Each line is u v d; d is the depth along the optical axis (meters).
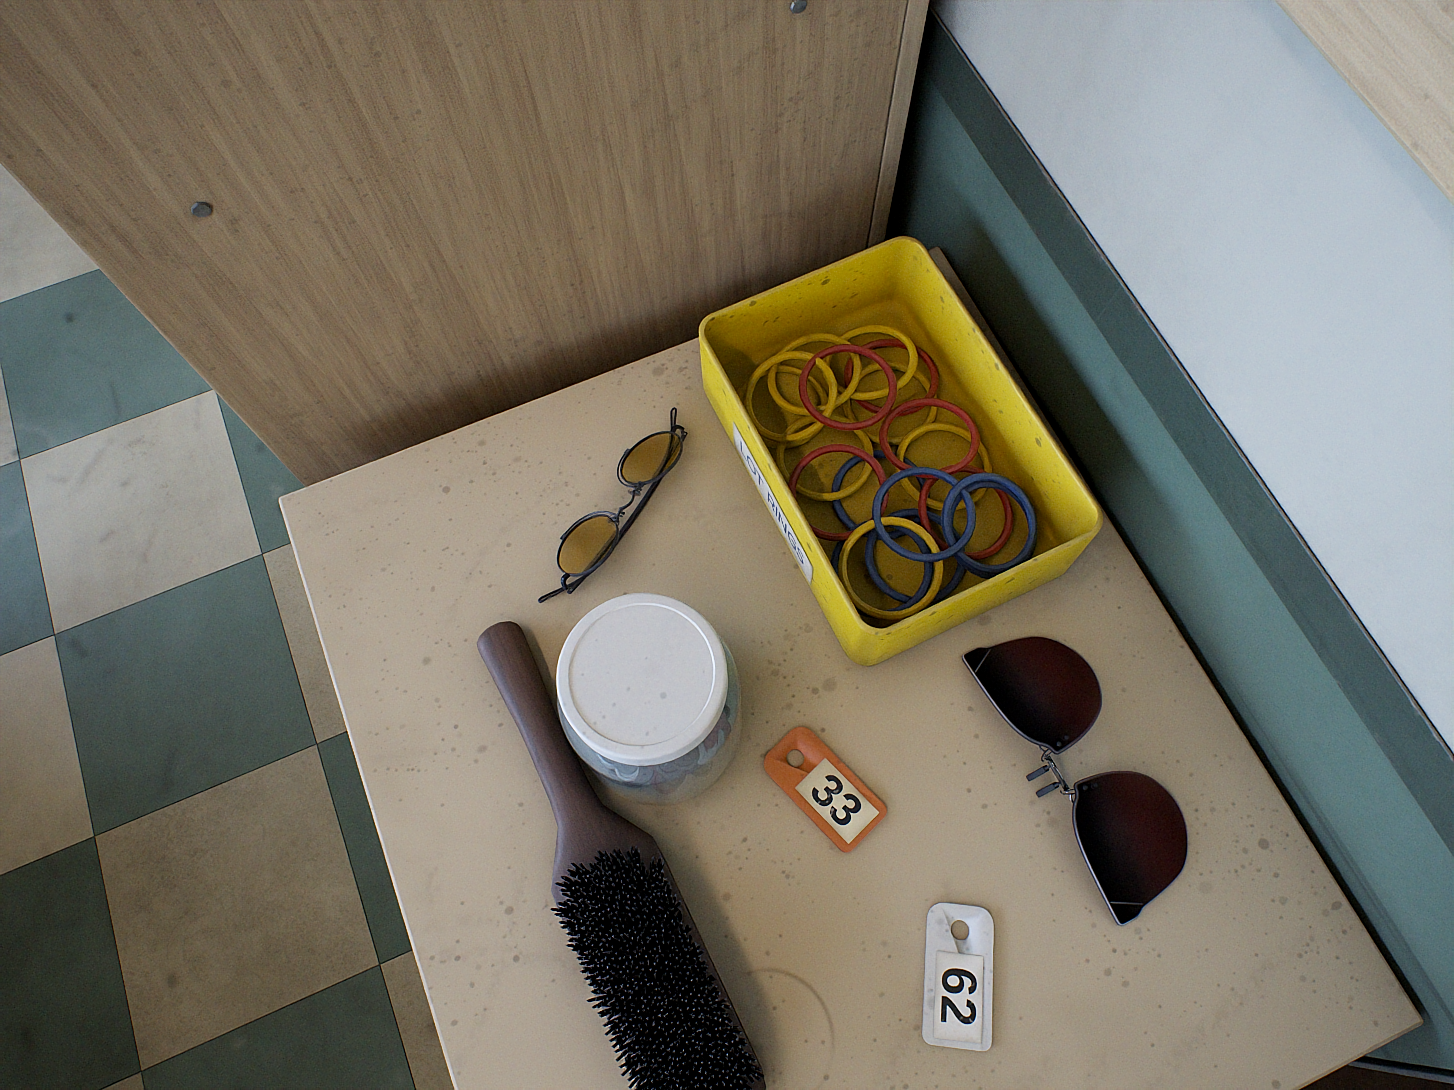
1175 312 0.439
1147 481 0.511
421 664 0.530
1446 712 0.381
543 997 0.471
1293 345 0.382
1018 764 0.505
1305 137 0.340
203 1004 1.304
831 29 0.483
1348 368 0.361
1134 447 0.510
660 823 0.498
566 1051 0.462
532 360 0.614
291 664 1.465
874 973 0.472
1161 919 0.478
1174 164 0.404
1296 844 0.489
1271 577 0.444
